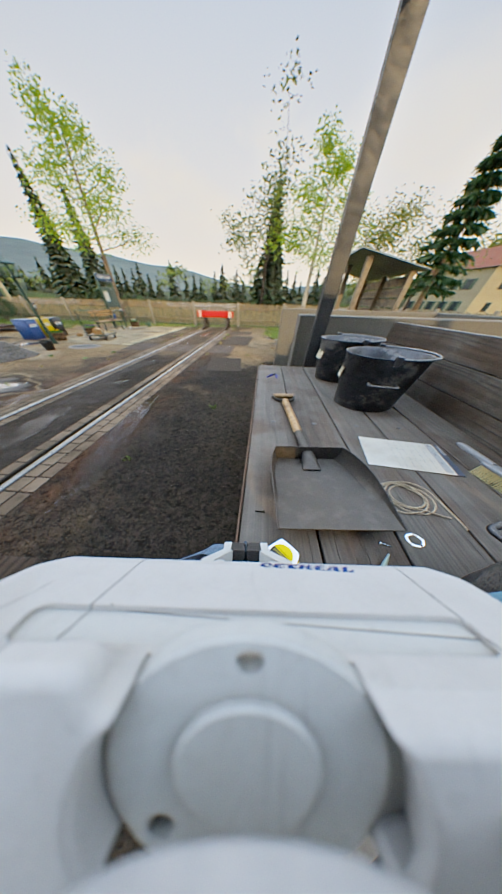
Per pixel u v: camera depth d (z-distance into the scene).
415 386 1.332
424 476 0.725
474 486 0.691
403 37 0.853
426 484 0.693
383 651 0.061
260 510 0.590
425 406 1.237
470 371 0.995
